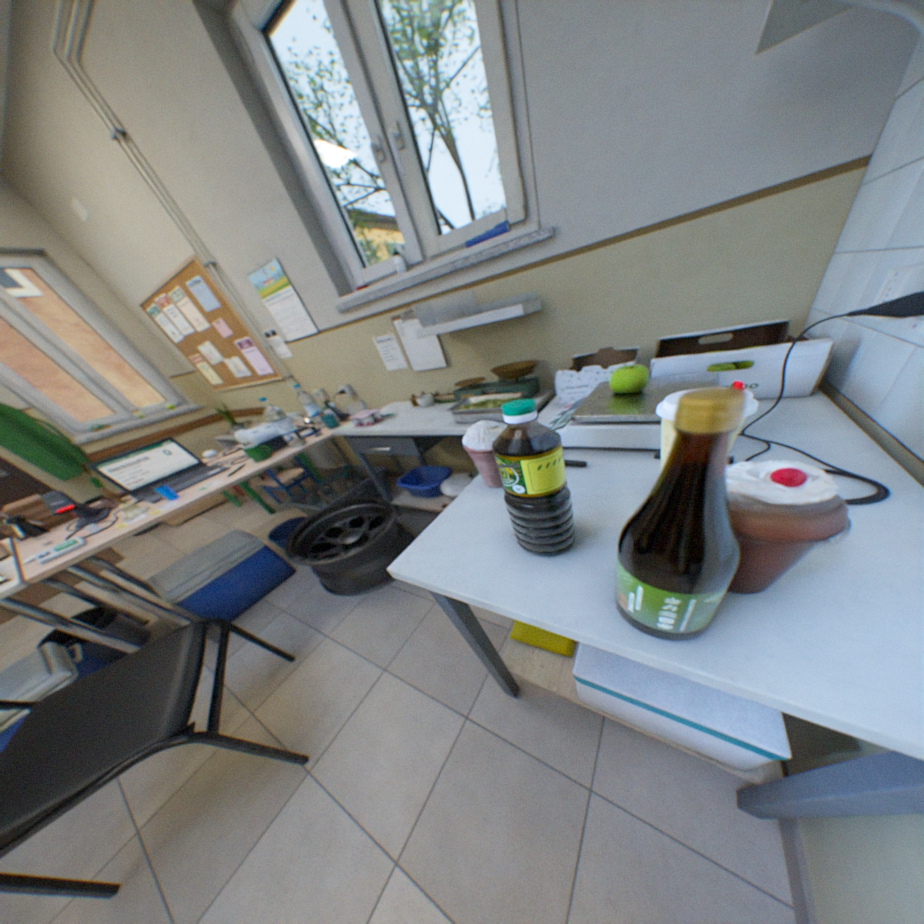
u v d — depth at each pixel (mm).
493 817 698
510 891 605
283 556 1830
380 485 1769
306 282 1529
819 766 530
